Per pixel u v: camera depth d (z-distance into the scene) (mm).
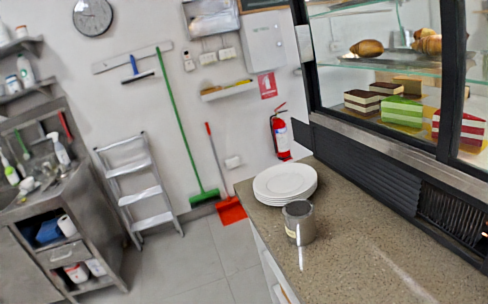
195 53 1693
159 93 1700
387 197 511
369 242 454
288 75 1974
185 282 1484
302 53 633
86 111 1561
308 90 707
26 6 1194
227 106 1895
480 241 339
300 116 2130
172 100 1692
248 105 1947
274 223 582
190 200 1954
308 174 677
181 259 1689
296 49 1925
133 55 1545
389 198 506
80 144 1597
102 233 1467
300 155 2258
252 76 1883
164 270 1609
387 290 347
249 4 1683
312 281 409
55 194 1111
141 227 1779
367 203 561
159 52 1562
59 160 1572
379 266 396
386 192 509
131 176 1814
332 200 608
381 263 400
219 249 1721
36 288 1185
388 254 413
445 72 298
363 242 459
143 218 1953
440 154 349
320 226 535
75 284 1362
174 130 1819
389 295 338
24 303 1182
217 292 1374
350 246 459
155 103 1712
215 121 1902
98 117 1603
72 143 1584
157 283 1504
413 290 330
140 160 1756
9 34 1206
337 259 439
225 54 1721
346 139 601
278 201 606
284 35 1856
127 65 1565
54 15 1286
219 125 1922
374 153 512
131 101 1651
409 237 432
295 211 485
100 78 1529
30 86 1186
